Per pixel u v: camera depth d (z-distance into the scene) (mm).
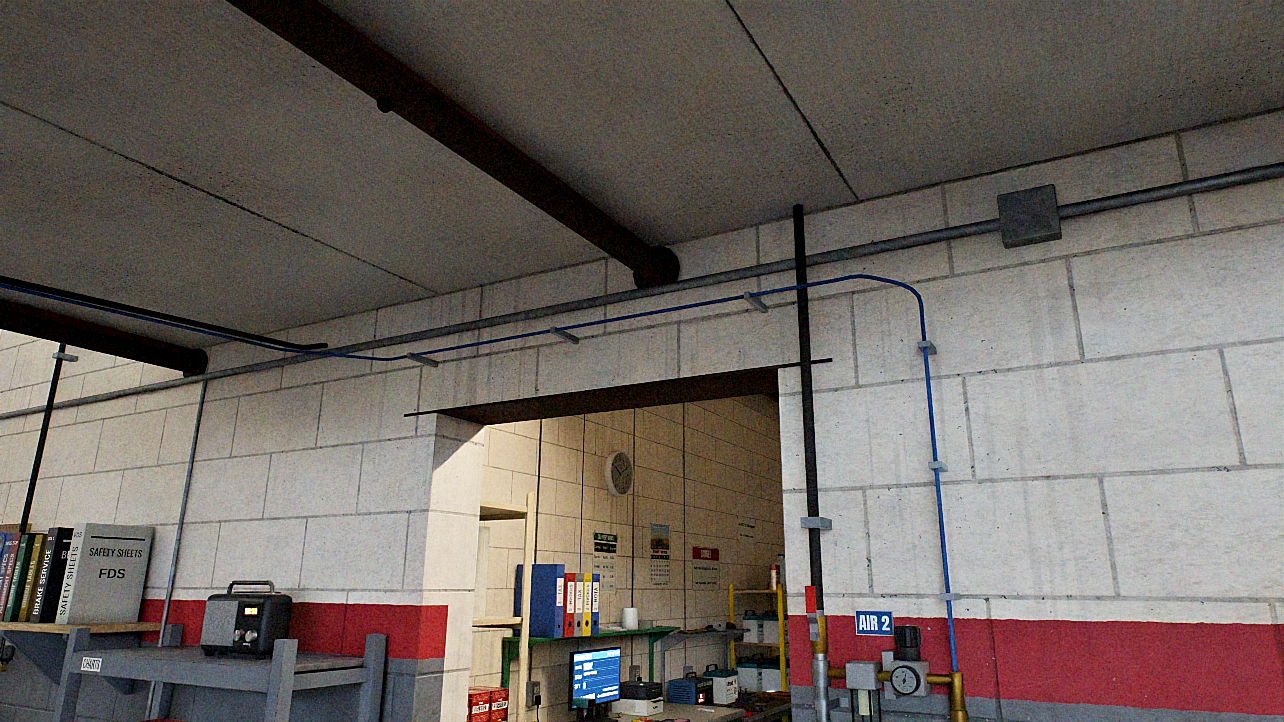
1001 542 1428
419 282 2181
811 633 1463
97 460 2974
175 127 1448
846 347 1658
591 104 1371
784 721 6040
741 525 6936
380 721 2019
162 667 1975
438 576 2111
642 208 1746
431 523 2114
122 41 1219
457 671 2126
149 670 1997
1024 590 1392
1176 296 1388
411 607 2060
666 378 1853
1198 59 1241
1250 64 1252
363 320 2429
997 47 1217
